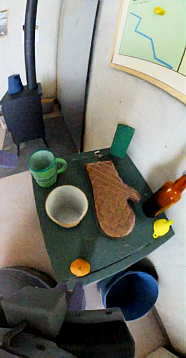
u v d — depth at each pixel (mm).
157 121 360
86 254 319
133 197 422
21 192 1041
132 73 345
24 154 1293
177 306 311
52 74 1618
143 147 467
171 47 166
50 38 1036
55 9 567
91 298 625
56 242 328
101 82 589
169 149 350
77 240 340
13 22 520
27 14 265
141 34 211
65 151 1383
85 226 368
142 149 476
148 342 303
